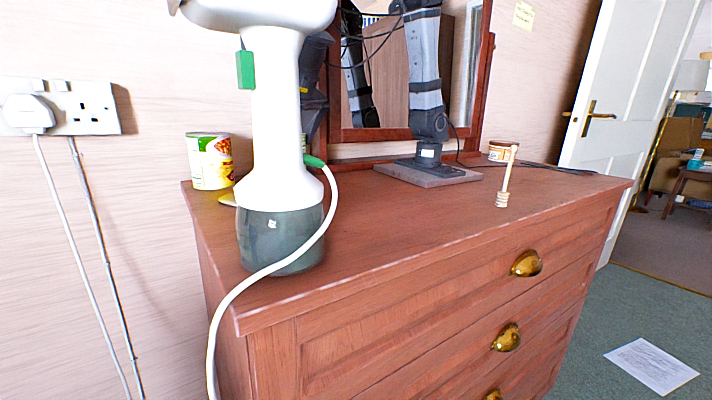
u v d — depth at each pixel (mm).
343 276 295
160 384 730
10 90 432
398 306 386
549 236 619
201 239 375
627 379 1199
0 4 424
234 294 246
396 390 434
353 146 843
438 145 699
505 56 1111
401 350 409
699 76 2757
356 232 397
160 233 630
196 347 755
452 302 458
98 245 574
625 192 1870
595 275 1961
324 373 344
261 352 273
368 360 375
